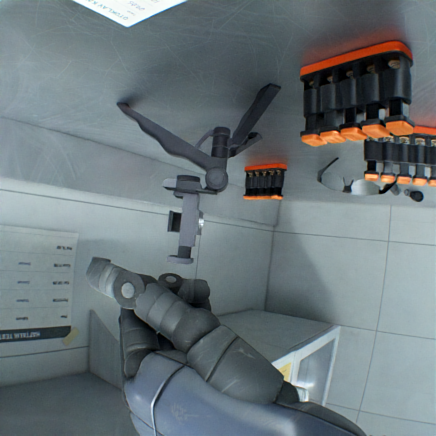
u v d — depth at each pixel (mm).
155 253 856
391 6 183
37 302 600
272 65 306
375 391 1068
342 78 272
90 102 442
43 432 425
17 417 443
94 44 281
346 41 242
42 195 602
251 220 1180
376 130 242
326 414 123
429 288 1009
